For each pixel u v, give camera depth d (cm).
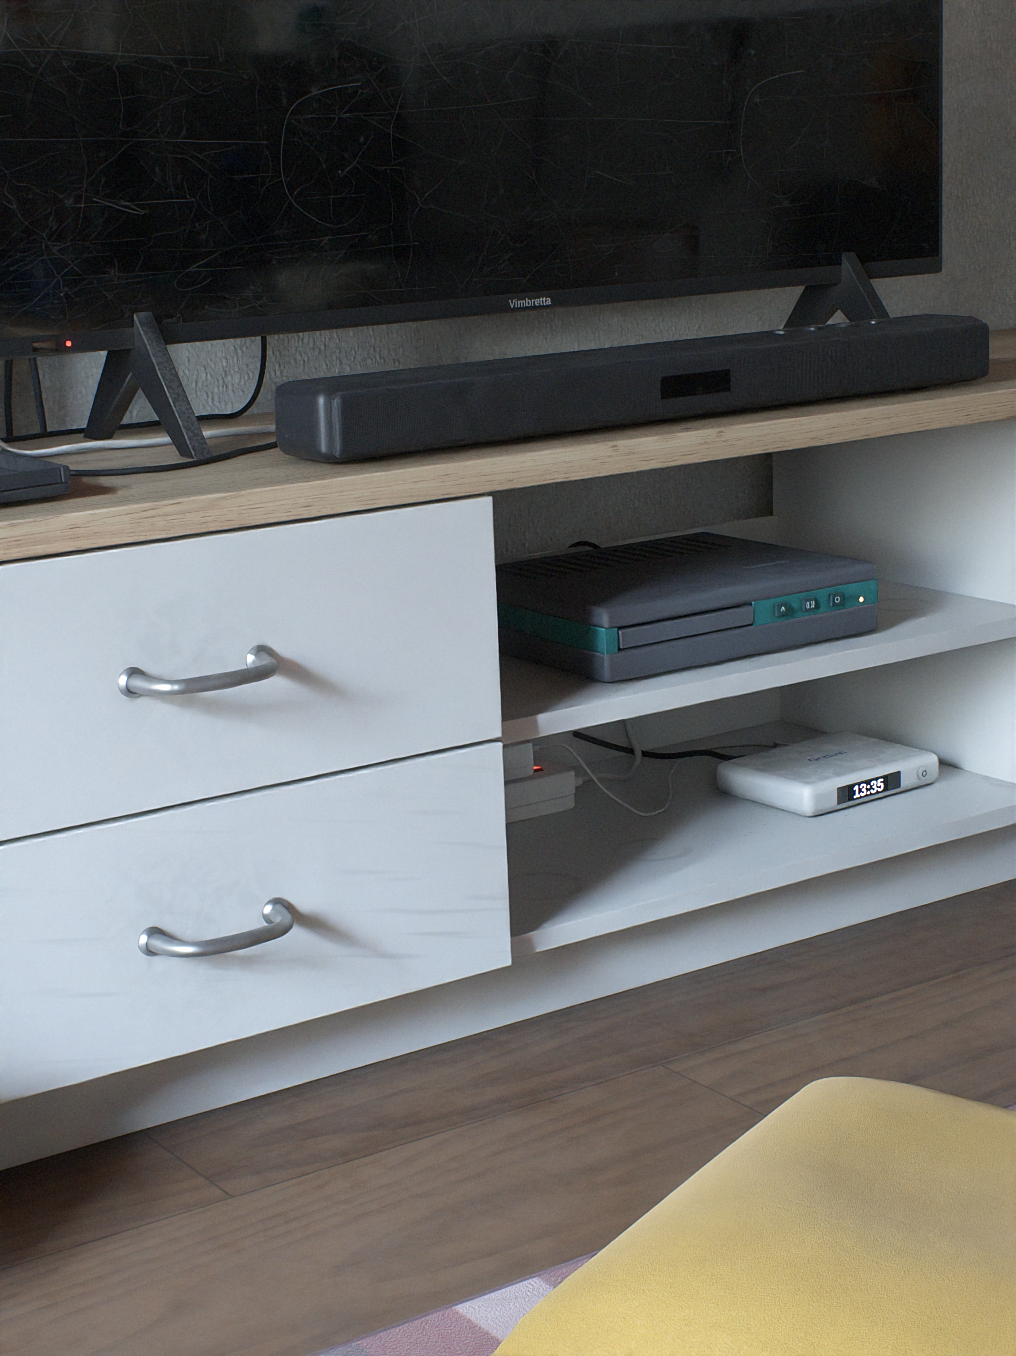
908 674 227.9
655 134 206.6
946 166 256.3
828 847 201.8
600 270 205.7
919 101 223.0
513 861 201.6
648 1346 122.1
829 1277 121.6
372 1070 181.0
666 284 210.0
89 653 156.9
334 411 168.3
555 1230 153.6
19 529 152.5
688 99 208.0
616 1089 175.6
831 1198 129.9
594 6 200.9
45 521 153.4
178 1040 165.6
